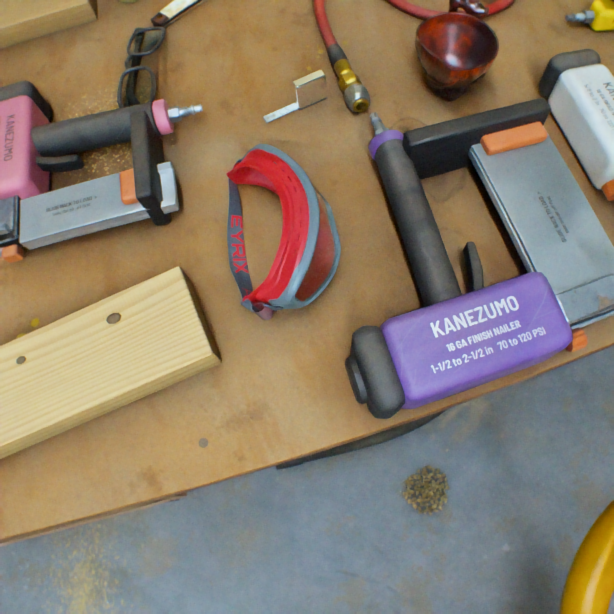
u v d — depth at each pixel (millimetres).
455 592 1123
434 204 505
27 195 490
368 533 1184
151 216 488
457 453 1243
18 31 611
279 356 456
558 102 515
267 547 1181
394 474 1233
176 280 446
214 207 515
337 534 1186
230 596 1141
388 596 1128
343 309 470
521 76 564
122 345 426
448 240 490
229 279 485
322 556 1169
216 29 611
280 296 418
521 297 393
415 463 1240
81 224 471
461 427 1266
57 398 411
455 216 500
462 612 1105
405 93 559
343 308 470
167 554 1181
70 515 411
